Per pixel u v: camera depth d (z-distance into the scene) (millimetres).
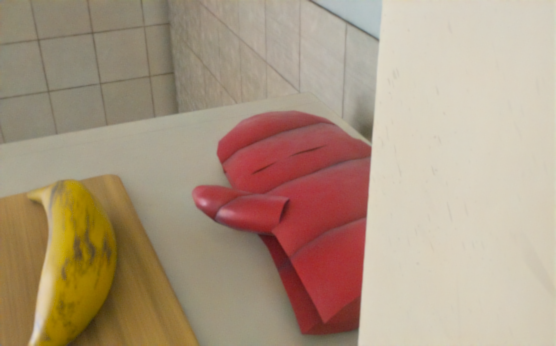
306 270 450
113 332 429
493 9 120
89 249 435
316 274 441
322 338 442
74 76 1843
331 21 854
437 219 153
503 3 117
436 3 137
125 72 1894
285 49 1032
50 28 1759
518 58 117
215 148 693
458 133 138
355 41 800
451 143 141
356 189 515
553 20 107
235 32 1271
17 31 1731
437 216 152
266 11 1082
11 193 618
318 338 442
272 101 802
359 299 415
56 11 1745
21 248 514
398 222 171
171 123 750
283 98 809
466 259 144
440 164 147
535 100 114
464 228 143
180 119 760
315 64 930
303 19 941
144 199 605
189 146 698
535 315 125
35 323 404
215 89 1506
